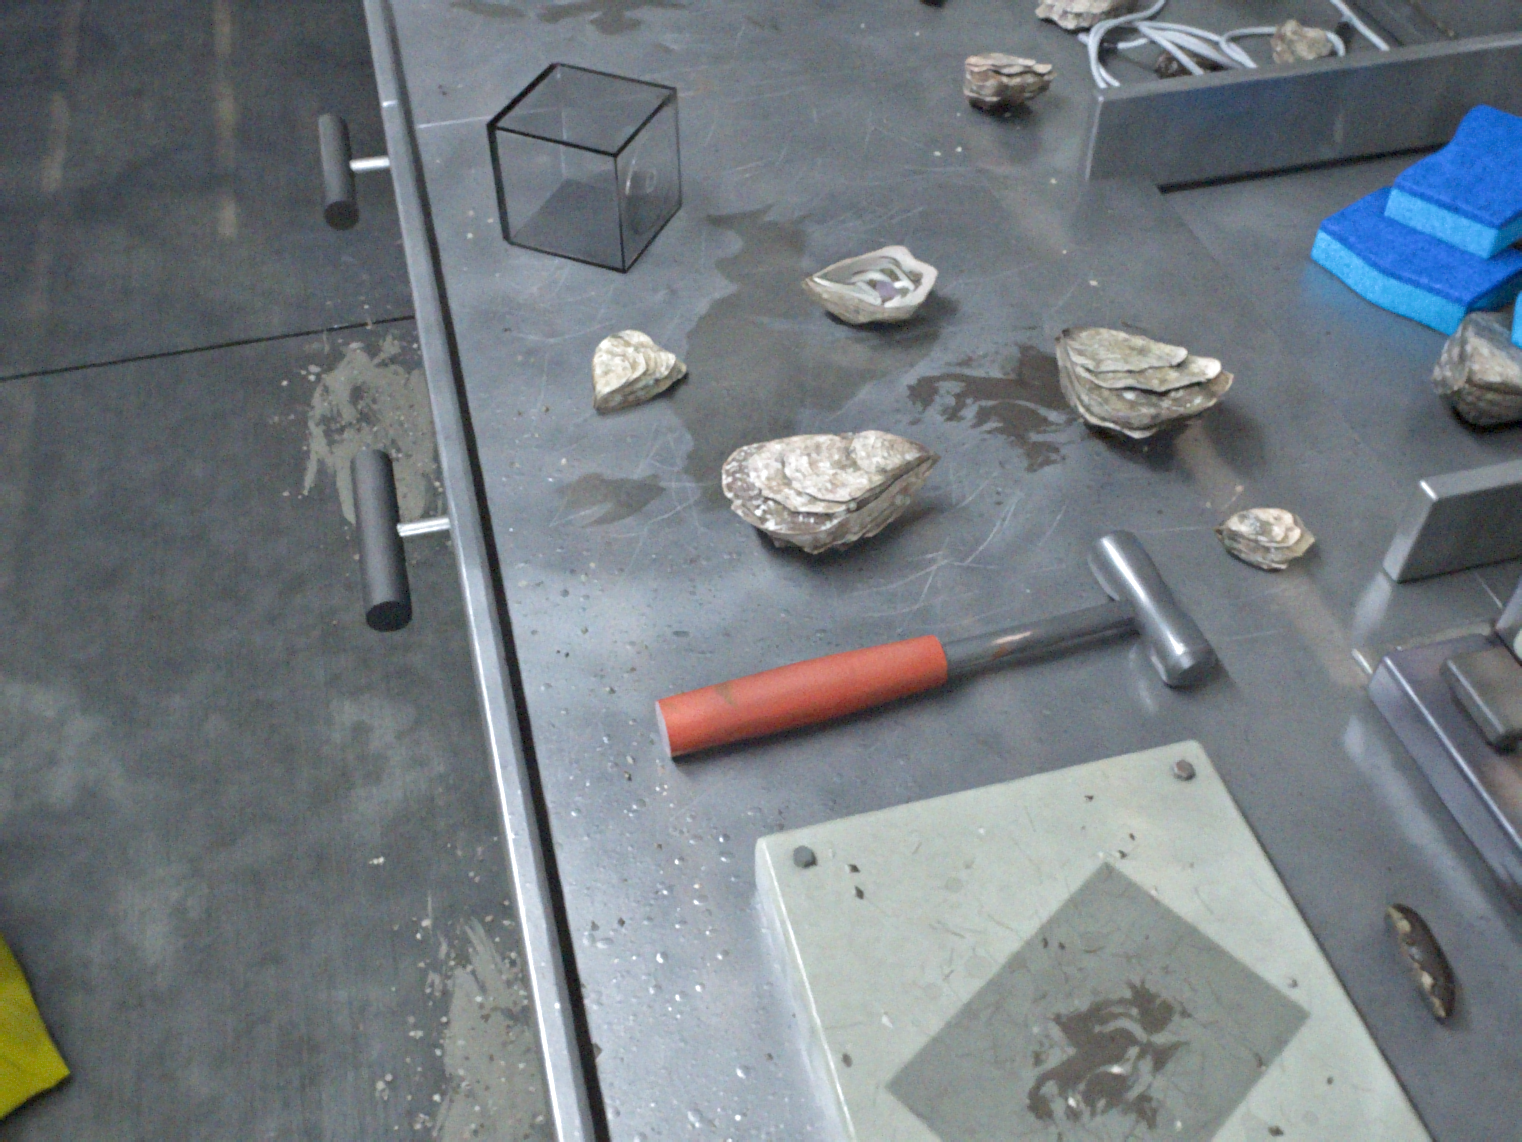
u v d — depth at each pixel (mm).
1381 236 840
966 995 494
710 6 1056
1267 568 673
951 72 991
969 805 547
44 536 1945
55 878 1587
